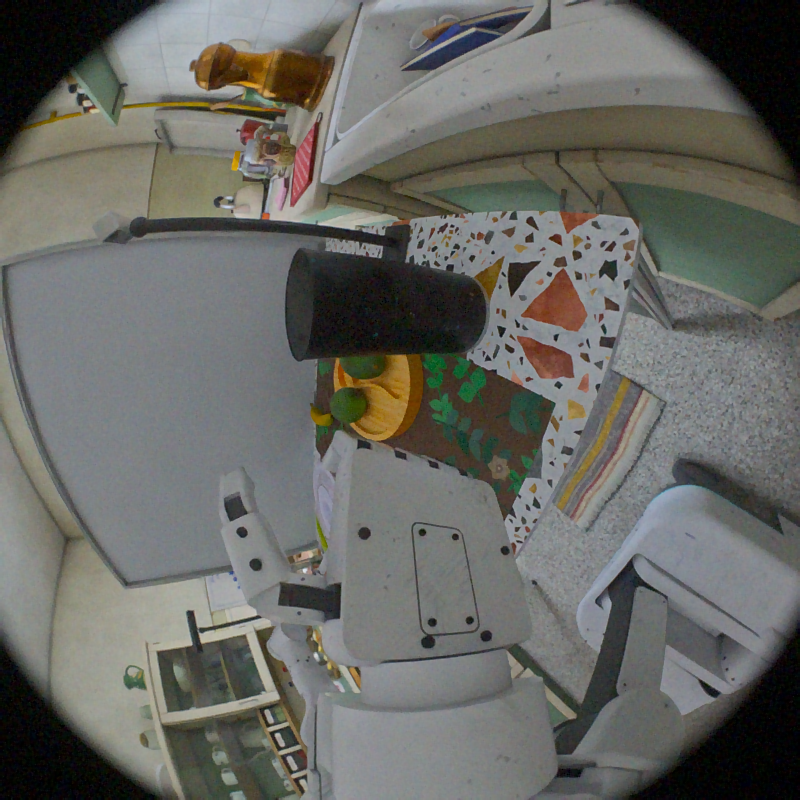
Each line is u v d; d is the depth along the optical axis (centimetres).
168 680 79.2
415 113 21.1
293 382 82.8
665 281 56.5
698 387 52.9
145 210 98.7
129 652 85.6
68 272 35.0
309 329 28.8
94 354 46.5
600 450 82.0
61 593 87.6
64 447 46.6
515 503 29.9
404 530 9.8
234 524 8.8
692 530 33.2
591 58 6.9
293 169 58.0
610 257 18.0
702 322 49.3
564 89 10.0
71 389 44.7
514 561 10.8
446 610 7.9
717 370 47.3
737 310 39.3
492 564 10.2
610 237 17.5
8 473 73.8
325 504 62.8
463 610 8.1
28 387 35.5
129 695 61.4
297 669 45.4
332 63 36.1
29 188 42.9
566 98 10.9
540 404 26.3
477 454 34.3
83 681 49.2
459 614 7.9
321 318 20.3
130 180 84.5
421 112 20.4
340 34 32.6
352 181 50.0
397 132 24.1
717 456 48.0
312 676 43.9
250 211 98.8
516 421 29.0
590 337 21.1
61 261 32.7
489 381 31.5
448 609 8.0
